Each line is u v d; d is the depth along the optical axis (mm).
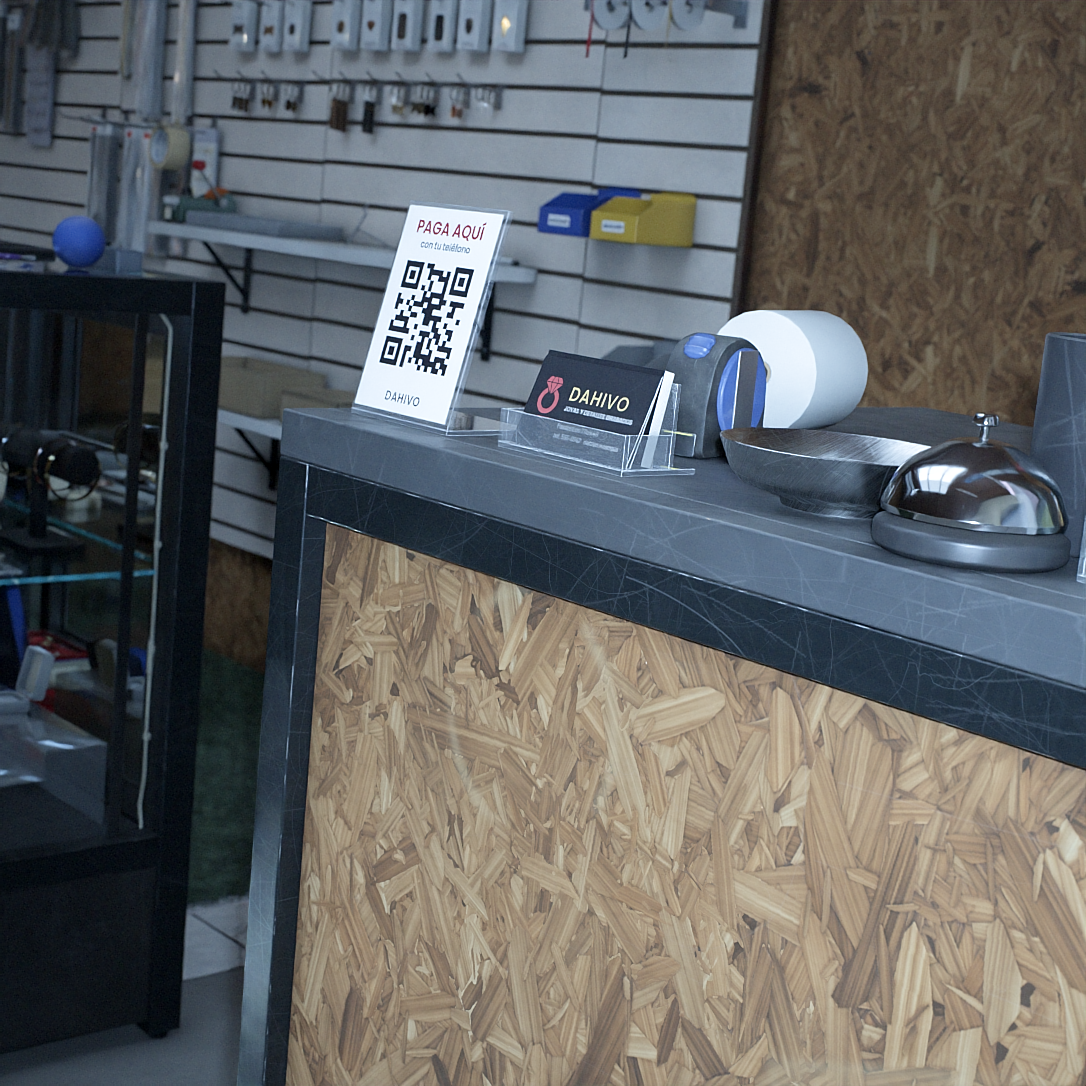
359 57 3761
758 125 3025
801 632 831
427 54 3602
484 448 1028
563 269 3348
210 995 2562
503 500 975
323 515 1095
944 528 805
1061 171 2637
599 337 3288
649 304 3194
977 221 2745
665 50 2983
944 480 803
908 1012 817
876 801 824
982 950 786
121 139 4469
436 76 3585
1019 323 2701
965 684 767
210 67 4167
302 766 1144
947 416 1457
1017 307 2702
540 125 3374
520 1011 1010
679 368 1071
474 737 1027
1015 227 2698
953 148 2770
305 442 1105
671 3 2968
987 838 782
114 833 2330
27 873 2242
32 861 2243
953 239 2778
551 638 977
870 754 826
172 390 2283
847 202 2921
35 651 2501
